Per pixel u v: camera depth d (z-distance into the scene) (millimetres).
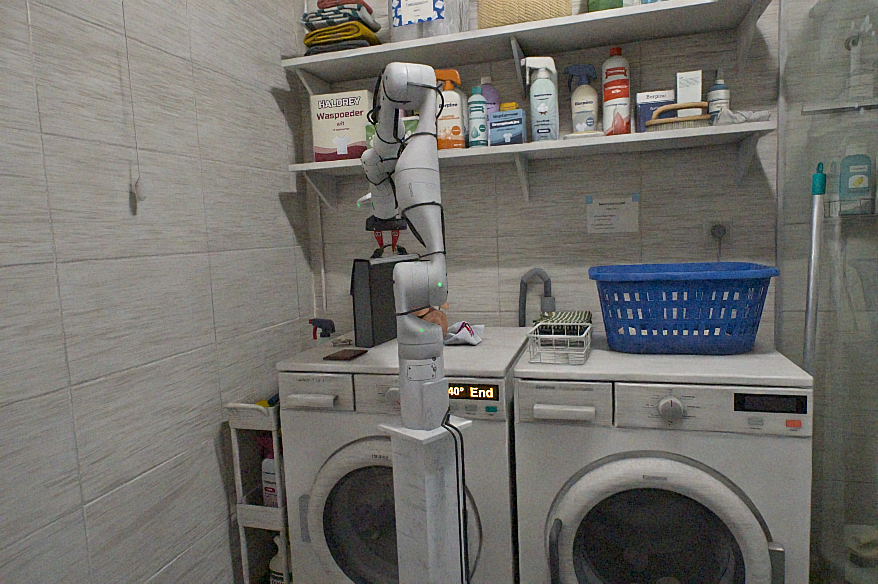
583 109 1659
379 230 1631
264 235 1788
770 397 1129
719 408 1160
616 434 1231
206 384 1520
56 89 1117
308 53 1771
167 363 1387
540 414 1245
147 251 1332
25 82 1057
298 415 1462
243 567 1578
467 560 1108
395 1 1640
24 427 1045
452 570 1160
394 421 1171
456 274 1913
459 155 1618
